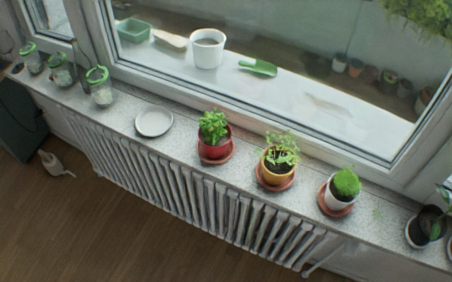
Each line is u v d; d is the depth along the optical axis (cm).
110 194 181.8
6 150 197.4
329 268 153.7
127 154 128.1
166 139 99.9
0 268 145.9
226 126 93.5
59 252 157.9
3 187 179.4
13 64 124.4
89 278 150.9
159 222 173.1
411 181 80.9
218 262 160.7
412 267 114.5
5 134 160.1
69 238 163.6
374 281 145.5
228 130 93.2
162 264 159.0
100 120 104.1
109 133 117.3
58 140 203.7
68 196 179.4
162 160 111.2
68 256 157.1
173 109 107.1
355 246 92.9
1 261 148.8
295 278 155.4
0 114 151.1
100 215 173.6
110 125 102.9
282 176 83.9
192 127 102.8
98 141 134.4
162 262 159.6
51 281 146.9
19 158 178.8
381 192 89.8
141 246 164.3
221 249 165.0
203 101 101.9
